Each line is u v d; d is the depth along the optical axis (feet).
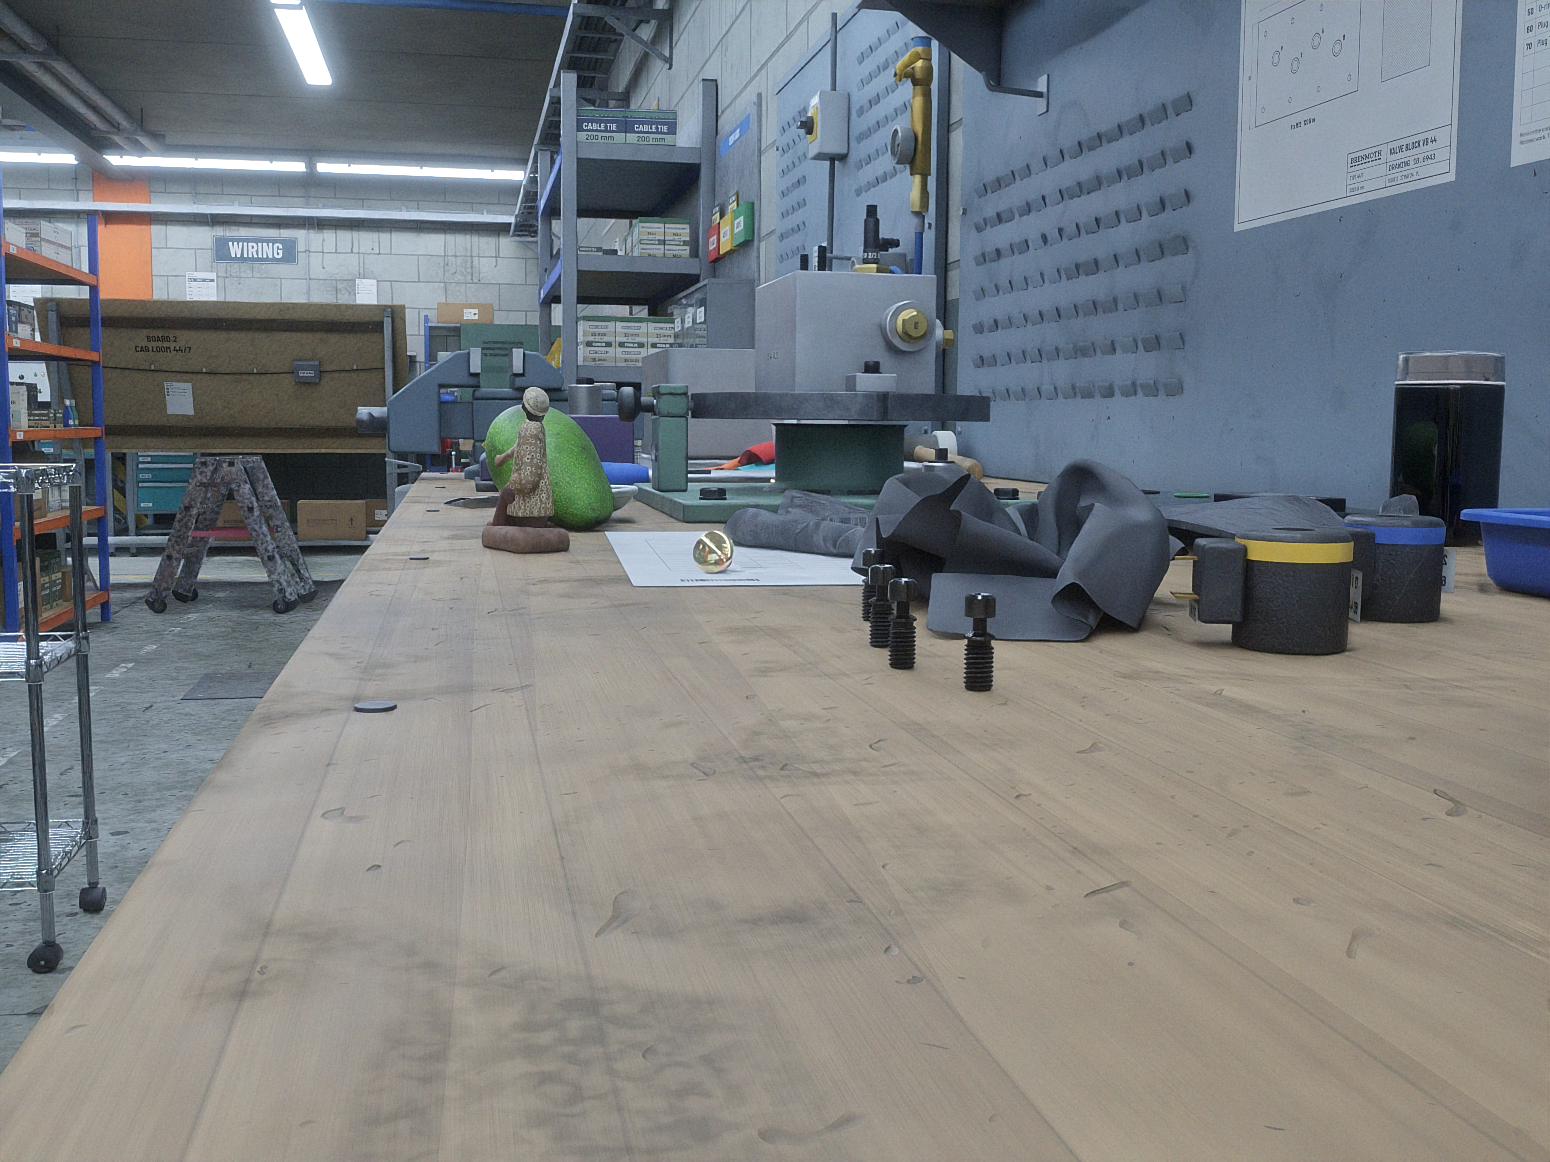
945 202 6.873
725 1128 0.468
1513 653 1.483
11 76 25.072
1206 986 0.591
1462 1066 0.516
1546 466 2.996
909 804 0.874
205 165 31.915
